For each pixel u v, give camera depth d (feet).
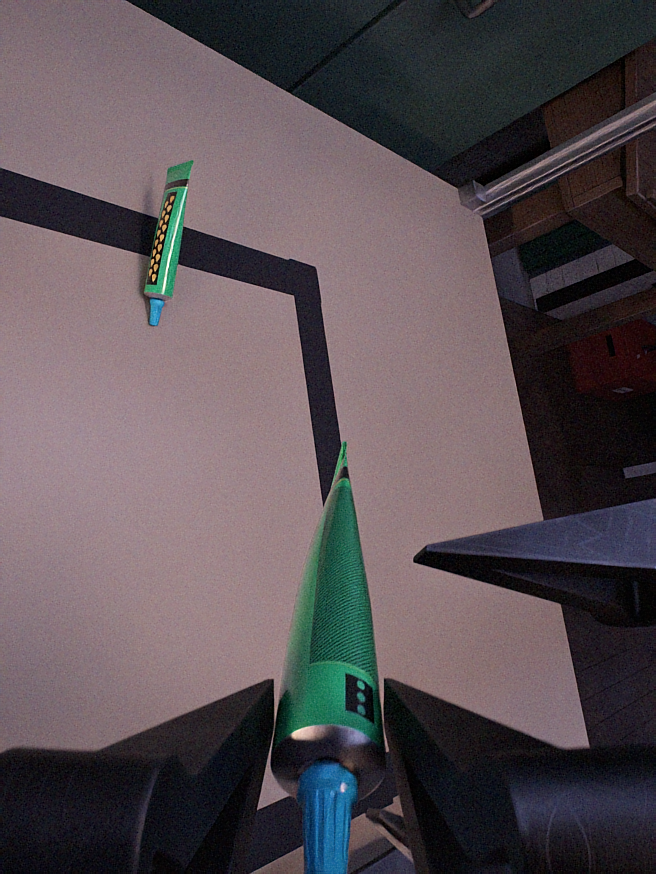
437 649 2.321
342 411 2.260
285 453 2.027
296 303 2.222
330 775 0.409
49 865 0.229
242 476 1.888
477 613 2.541
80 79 1.813
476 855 0.277
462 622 2.460
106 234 1.754
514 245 3.978
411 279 2.766
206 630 1.689
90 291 1.681
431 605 2.355
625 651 9.729
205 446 1.821
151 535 1.642
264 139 2.305
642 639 10.248
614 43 2.857
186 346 1.855
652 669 10.250
